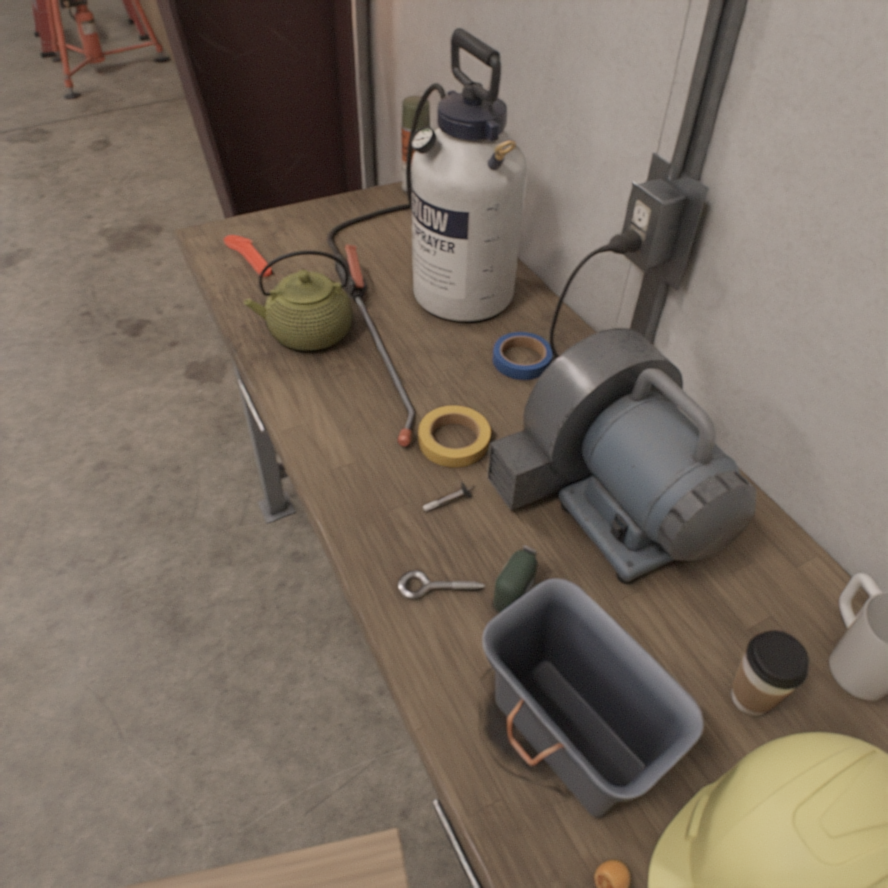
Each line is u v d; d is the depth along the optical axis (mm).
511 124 1466
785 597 964
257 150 1888
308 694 1803
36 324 2795
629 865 737
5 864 1518
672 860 727
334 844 716
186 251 1506
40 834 1558
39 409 2473
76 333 2762
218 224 1584
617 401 948
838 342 935
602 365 935
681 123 1005
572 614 806
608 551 970
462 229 1218
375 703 1791
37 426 2417
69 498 2210
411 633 913
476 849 745
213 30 1660
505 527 1031
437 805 856
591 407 947
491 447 1022
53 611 1942
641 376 912
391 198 1686
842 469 992
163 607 1961
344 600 1987
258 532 2139
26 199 3464
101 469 2294
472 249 1246
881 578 987
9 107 4225
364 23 1917
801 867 599
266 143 1888
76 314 2844
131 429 2418
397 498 1063
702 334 1156
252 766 1680
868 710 856
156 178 3627
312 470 1097
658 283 1173
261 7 1677
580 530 1031
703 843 690
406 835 1586
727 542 906
